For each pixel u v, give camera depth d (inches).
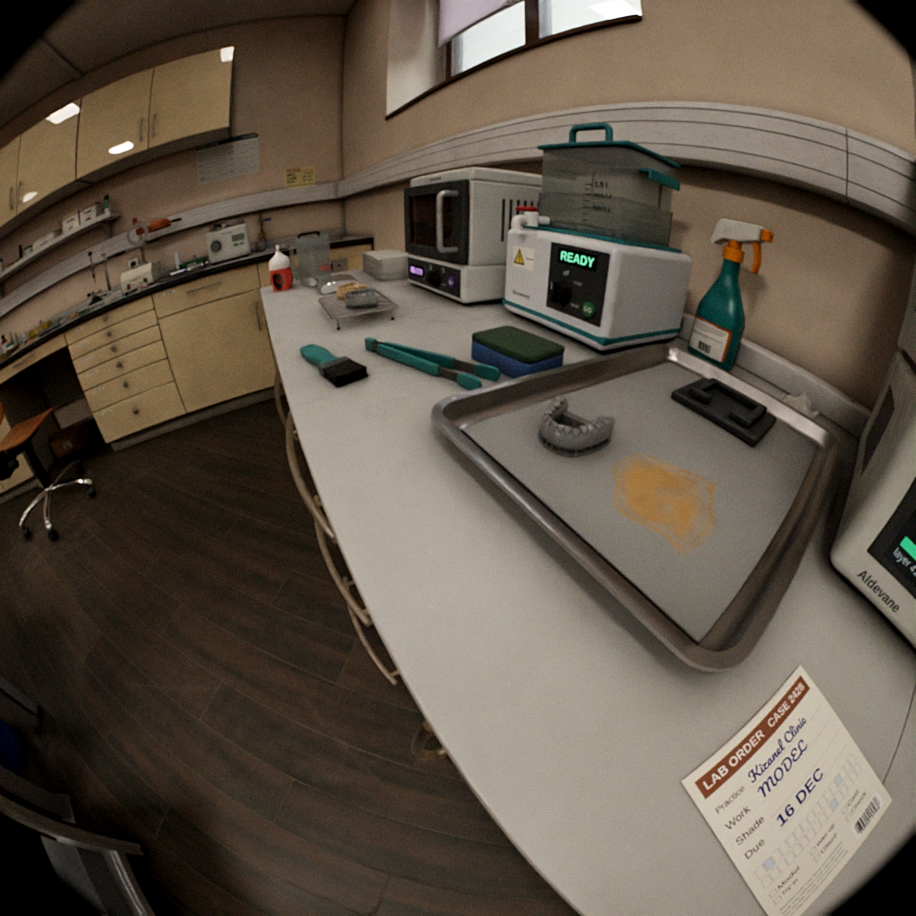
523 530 8.97
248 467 60.81
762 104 10.39
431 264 26.95
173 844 11.71
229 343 67.71
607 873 2.64
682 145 15.60
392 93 47.28
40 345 39.39
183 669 29.89
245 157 63.03
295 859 15.55
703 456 11.16
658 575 7.48
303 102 61.16
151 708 24.46
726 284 16.03
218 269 57.92
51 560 36.01
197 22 25.87
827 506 9.03
